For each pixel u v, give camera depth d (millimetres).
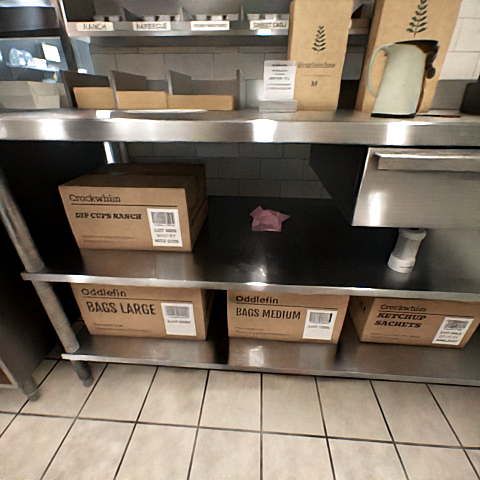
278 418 866
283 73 657
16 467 747
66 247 810
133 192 706
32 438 813
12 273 757
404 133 456
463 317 810
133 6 952
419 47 469
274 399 921
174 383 971
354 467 754
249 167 1216
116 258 756
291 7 751
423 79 503
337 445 800
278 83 673
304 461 765
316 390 951
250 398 924
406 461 767
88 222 757
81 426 843
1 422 852
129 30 828
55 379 983
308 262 743
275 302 821
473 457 774
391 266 716
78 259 751
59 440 809
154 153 1213
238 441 808
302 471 745
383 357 846
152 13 958
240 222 977
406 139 460
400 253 709
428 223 548
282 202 1164
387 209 539
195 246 819
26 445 796
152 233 763
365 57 801
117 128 483
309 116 566
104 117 517
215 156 1202
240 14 800
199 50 1009
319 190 1247
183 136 483
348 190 586
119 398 921
